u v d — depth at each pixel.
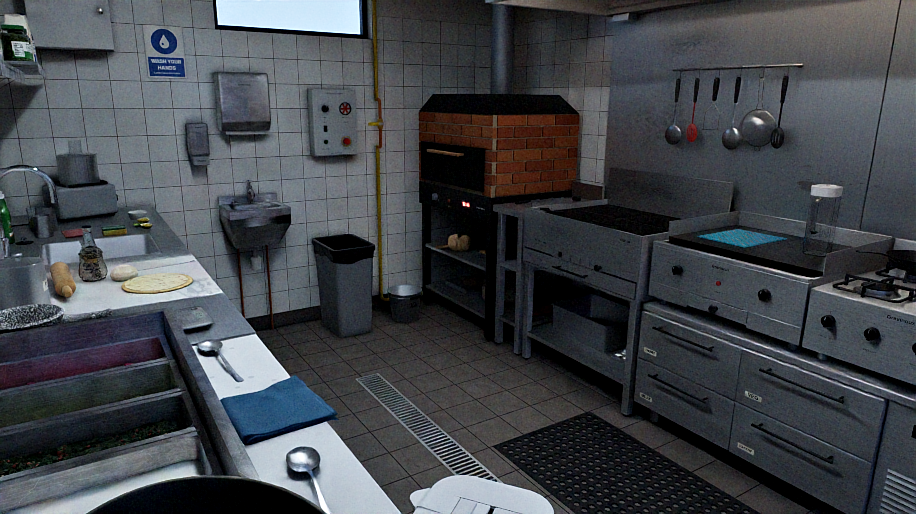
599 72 3.766
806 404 2.197
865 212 2.584
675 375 2.683
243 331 1.634
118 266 2.071
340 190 4.130
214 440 1.001
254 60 3.654
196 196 3.642
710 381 2.532
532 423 2.906
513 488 0.537
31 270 1.698
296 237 4.033
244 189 3.784
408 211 4.452
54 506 0.916
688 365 2.617
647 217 3.316
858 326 2.045
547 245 3.288
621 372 3.036
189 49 3.453
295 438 1.123
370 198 4.264
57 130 3.200
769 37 2.836
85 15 3.036
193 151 3.491
